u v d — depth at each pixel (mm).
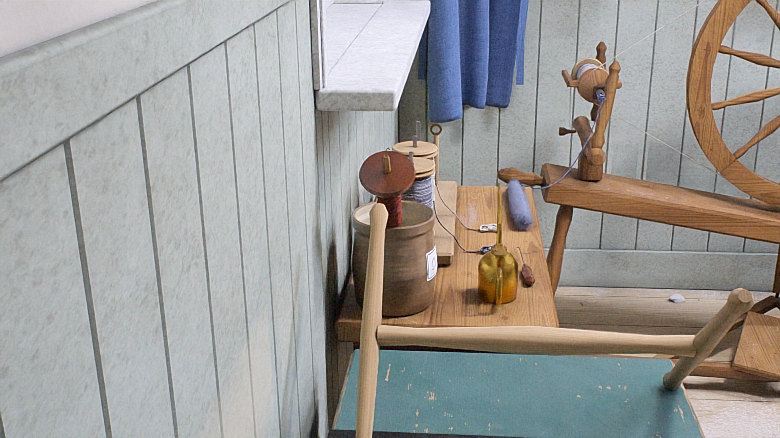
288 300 943
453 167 2391
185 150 590
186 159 592
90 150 441
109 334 470
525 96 2305
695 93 1881
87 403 444
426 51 2291
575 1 2210
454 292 1277
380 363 1090
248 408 777
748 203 2002
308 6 1025
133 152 498
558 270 1972
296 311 989
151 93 524
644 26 2215
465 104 2266
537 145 2348
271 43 838
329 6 1821
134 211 501
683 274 2427
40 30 388
